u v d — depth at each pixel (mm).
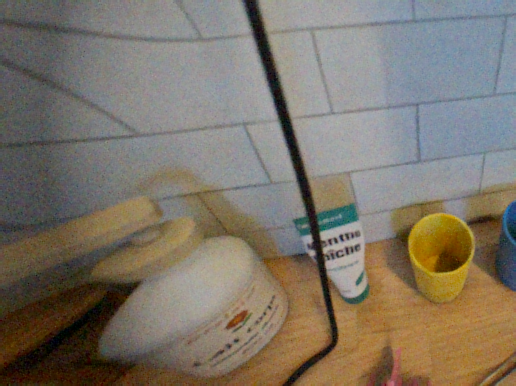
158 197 267
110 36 187
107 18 182
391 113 263
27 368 258
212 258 224
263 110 235
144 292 211
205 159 252
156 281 209
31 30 185
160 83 206
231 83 216
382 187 321
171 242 200
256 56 208
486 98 275
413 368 271
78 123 217
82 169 238
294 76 224
